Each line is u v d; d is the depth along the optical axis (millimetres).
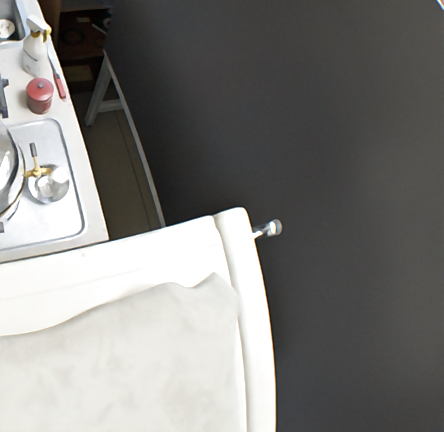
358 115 265
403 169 193
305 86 364
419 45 126
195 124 750
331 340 321
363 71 237
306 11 310
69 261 340
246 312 307
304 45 340
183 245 336
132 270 333
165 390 257
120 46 1110
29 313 326
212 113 664
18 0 1210
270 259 516
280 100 433
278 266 490
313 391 336
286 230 464
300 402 364
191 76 715
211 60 614
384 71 199
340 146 312
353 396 230
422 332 127
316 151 368
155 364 259
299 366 394
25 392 254
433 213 140
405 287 179
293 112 407
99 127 1938
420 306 143
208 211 756
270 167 495
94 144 1905
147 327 272
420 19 110
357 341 258
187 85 745
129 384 261
